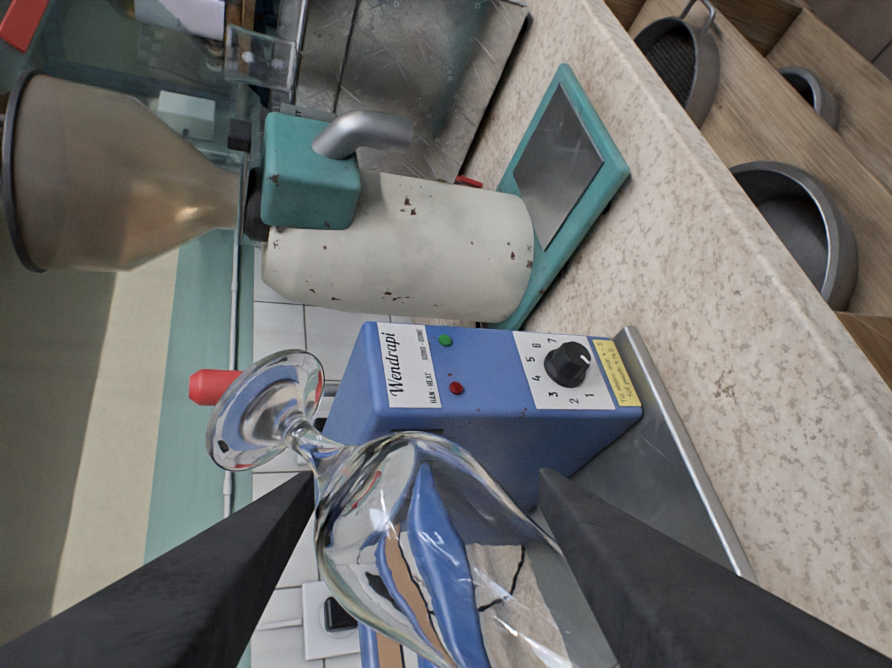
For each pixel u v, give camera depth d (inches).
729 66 34.92
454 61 26.39
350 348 36.63
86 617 3.48
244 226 20.99
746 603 3.61
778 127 31.60
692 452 15.25
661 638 3.31
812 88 40.71
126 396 30.34
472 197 22.90
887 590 11.38
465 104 28.31
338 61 25.41
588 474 18.86
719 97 35.51
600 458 18.33
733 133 34.38
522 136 26.38
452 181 32.11
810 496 12.93
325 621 25.76
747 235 14.92
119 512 26.89
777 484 13.69
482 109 28.71
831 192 28.66
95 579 24.98
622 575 4.04
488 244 22.30
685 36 38.10
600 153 19.26
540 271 22.49
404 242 21.03
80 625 3.39
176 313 34.42
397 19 24.40
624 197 19.46
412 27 24.79
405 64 26.08
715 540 14.05
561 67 21.88
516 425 15.31
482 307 23.62
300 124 19.73
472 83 27.45
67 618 3.47
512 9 24.94
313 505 6.68
